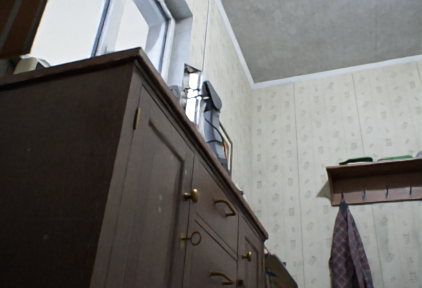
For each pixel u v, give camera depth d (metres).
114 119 0.817
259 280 1.650
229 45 3.493
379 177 3.216
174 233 0.978
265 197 3.477
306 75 3.935
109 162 0.765
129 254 0.782
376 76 3.705
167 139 0.995
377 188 3.178
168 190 0.965
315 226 3.210
